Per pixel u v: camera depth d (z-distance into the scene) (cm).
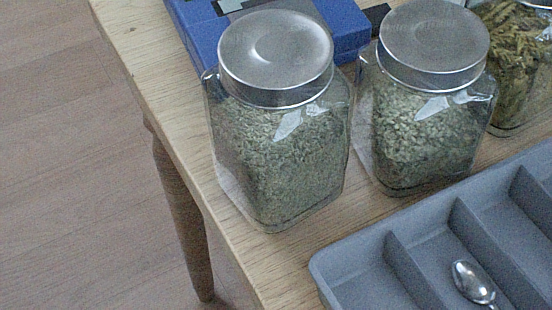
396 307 55.9
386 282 57.3
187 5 73.6
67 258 145.5
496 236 59.8
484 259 57.0
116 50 75.9
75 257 145.7
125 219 151.3
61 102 173.2
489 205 61.7
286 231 60.9
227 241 60.5
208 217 64.1
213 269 143.2
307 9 71.7
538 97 64.5
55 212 152.8
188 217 111.8
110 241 147.9
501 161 59.0
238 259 59.3
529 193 59.4
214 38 69.1
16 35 188.9
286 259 59.2
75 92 175.2
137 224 150.4
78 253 146.2
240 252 59.7
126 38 76.8
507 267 54.3
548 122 68.0
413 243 59.4
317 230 60.9
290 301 56.8
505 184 61.0
